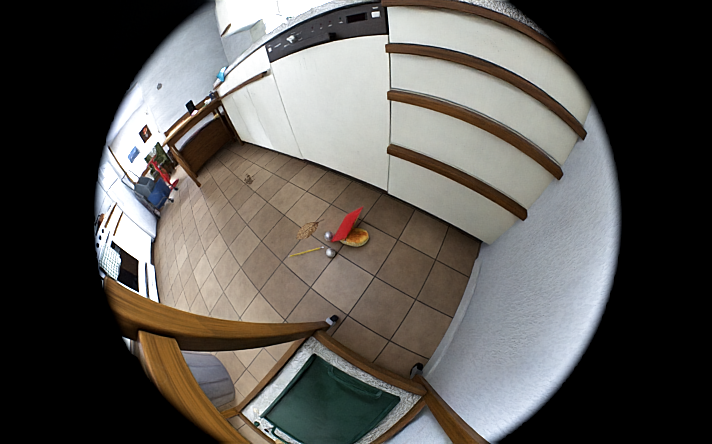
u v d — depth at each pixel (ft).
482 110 0.854
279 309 1.983
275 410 0.635
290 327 0.848
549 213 0.698
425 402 0.618
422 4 0.313
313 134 2.404
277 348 1.642
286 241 2.598
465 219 1.874
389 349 1.603
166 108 2.255
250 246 2.599
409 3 0.343
